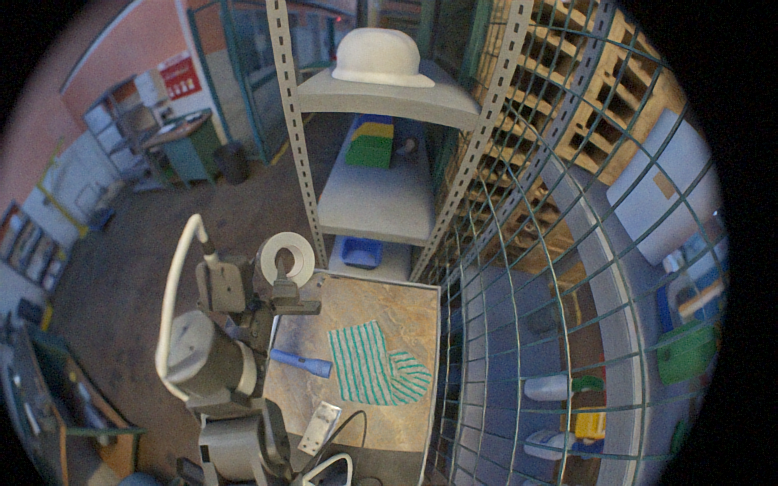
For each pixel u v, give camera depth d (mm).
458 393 809
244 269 171
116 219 2242
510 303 574
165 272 1728
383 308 590
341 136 2881
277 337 547
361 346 530
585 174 252
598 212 192
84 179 2008
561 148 588
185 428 1040
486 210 1124
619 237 169
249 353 177
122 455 638
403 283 619
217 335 131
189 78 1371
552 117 499
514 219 1047
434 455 669
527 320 542
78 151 1618
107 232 2104
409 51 331
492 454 355
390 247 1206
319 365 473
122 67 912
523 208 983
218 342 128
